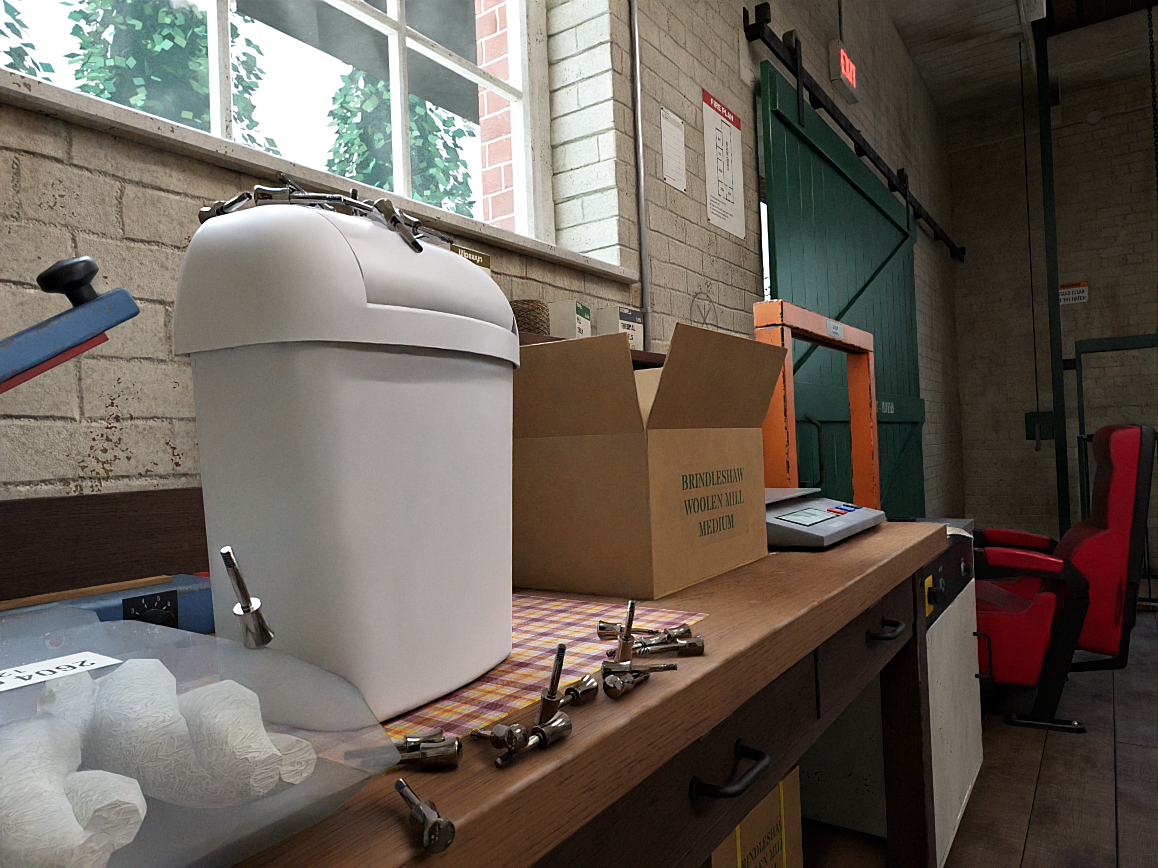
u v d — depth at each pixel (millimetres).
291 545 494
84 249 905
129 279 945
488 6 2154
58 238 883
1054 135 5852
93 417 905
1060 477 4849
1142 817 2047
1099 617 2680
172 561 953
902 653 1458
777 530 1231
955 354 6163
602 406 912
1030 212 5949
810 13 3316
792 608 815
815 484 2711
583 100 1971
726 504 1059
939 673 1746
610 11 1928
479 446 593
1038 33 4892
